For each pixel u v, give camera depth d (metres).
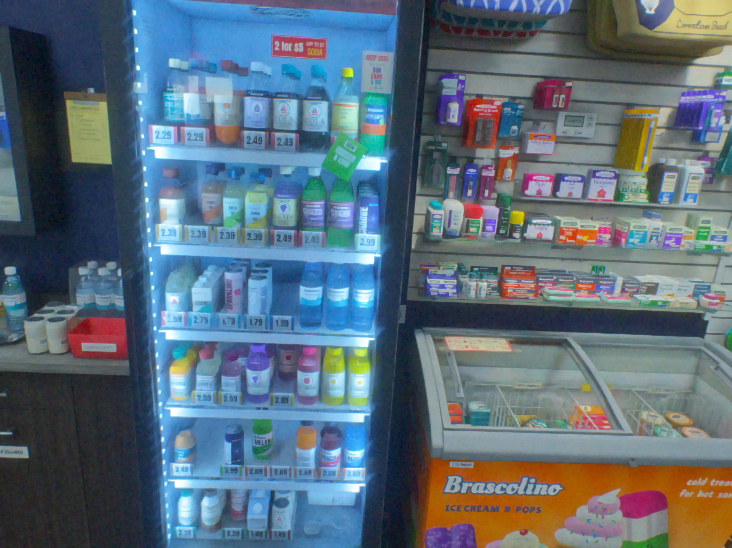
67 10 1.833
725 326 2.266
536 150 1.933
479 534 1.751
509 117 1.939
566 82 1.821
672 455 1.670
